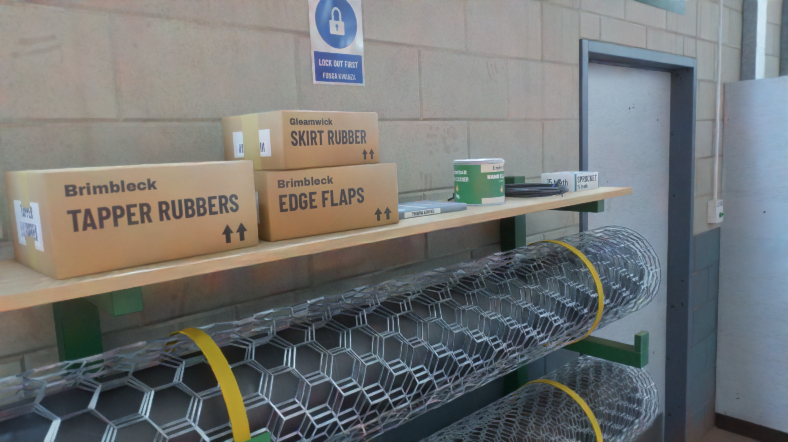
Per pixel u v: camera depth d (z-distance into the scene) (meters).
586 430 1.553
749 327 3.172
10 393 0.986
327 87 1.384
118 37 1.063
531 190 1.472
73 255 0.742
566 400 1.594
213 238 0.879
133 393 0.821
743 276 3.164
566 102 2.091
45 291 0.694
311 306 1.131
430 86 1.617
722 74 3.100
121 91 1.074
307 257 1.381
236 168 0.900
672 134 2.929
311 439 0.925
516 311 1.311
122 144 1.080
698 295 3.080
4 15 0.944
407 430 1.649
